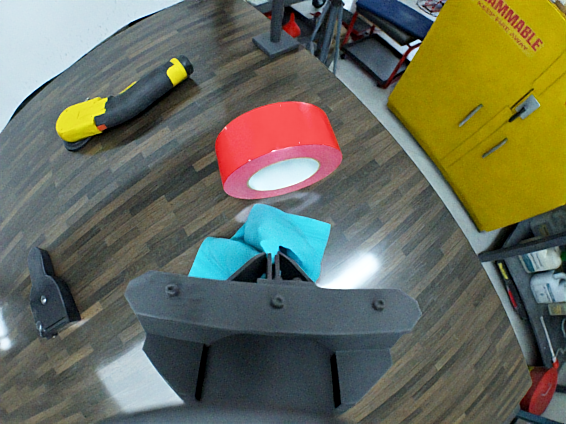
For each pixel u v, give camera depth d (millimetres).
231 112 385
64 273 309
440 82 954
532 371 792
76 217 332
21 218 322
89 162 354
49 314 263
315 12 1640
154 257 327
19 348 264
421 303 330
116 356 288
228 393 81
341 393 94
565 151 553
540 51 453
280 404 76
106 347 289
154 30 433
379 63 1440
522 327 1140
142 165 357
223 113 384
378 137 389
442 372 303
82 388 266
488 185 1019
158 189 350
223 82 399
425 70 984
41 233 320
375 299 98
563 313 851
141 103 344
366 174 371
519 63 562
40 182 341
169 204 345
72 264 314
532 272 1030
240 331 84
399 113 1362
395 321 90
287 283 106
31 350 268
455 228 360
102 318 300
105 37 425
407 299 98
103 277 314
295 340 99
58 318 263
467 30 670
